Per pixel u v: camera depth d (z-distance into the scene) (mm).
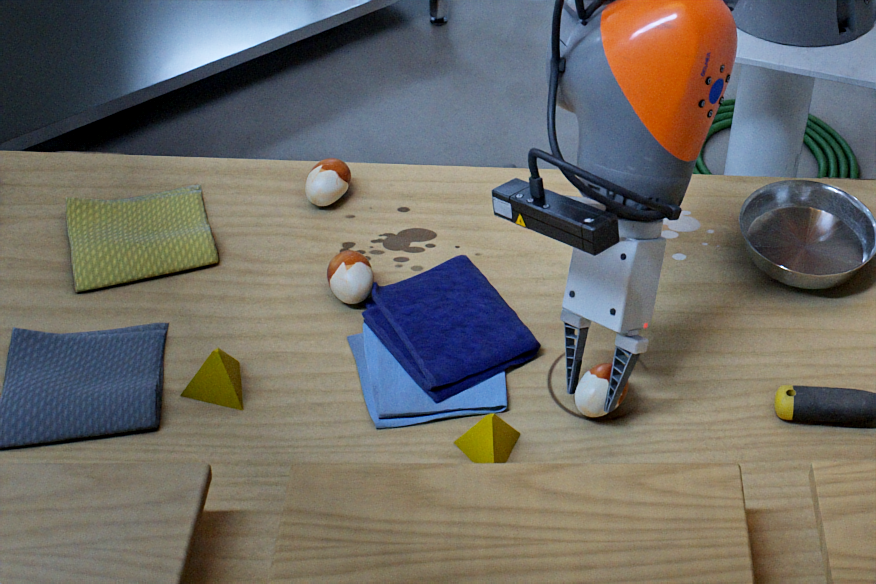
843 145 2824
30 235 1340
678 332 1345
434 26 3018
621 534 1065
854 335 1373
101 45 2581
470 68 2905
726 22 1186
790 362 1331
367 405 1219
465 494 1077
